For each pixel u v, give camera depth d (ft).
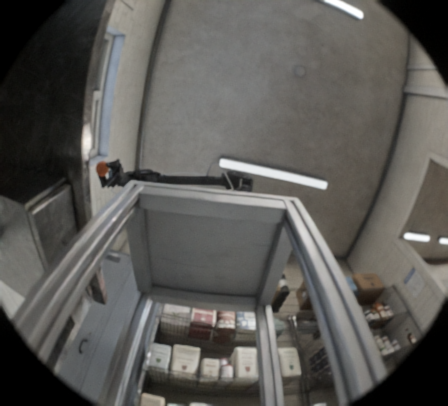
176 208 1.424
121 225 1.146
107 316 3.434
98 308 3.524
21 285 1.143
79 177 1.195
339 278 0.797
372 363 0.398
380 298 5.959
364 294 5.440
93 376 2.144
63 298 0.572
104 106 4.741
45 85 0.941
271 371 1.190
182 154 7.409
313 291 0.834
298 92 6.435
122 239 7.400
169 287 1.907
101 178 2.713
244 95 6.570
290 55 5.930
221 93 6.566
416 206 5.450
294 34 5.595
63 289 0.581
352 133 6.861
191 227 1.625
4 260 1.040
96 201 5.036
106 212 1.099
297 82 6.298
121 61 4.375
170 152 7.387
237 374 2.948
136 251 1.587
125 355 1.155
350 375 0.396
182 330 4.115
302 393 3.307
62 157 1.142
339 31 5.338
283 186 7.776
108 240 0.998
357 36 5.309
